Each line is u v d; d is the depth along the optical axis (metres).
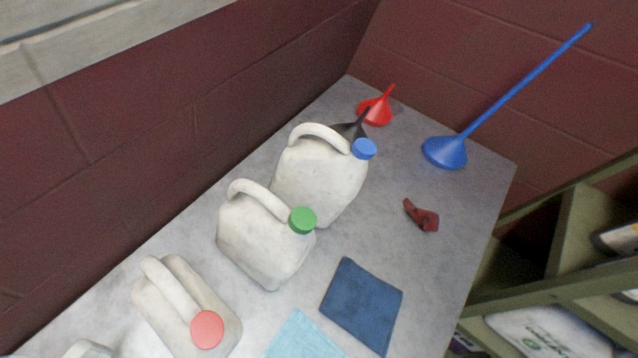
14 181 0.340
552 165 0.883
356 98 1.077
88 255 0.565
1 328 0.499
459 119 0.992
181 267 0.467
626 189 0.797
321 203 0.665
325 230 0.750
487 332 0.932
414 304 0.654
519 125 0.884
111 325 0.594
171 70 0.422
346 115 1.018
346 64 1.124
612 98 0.721
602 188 0.831
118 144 0.434
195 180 0.728
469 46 0.861
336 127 0.909
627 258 0.614
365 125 0.993
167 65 0.410
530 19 0.742
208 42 0.445
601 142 0.779
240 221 0.523
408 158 0.915
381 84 1.115
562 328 0.767
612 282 0.565
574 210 0.787
